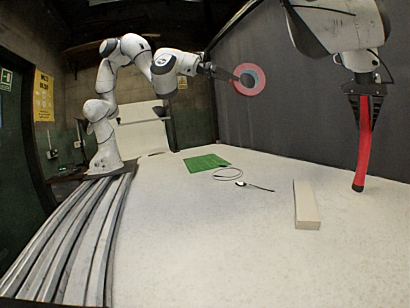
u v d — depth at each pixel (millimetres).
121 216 314
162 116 1418
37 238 109
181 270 171
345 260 112
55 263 85
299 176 446
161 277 155
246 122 987
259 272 153
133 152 1679
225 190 438
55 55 867
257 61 750
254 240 222
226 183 489
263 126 845
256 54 739
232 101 1077
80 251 166
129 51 448
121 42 460
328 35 117
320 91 461
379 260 67
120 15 1393
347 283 74
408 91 128
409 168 154
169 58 411
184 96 2043
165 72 410
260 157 748
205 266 178
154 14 1622
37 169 710
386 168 242
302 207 252
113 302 89
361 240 127
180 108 2044
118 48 475
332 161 465
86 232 229
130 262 176
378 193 208
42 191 740
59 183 894
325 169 452
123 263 170
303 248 173
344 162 419
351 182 313
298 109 588
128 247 212
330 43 126
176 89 525
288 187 390
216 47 1103
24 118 577
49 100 928
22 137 579
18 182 455
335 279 92
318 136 518
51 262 83
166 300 115
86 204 297
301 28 135
